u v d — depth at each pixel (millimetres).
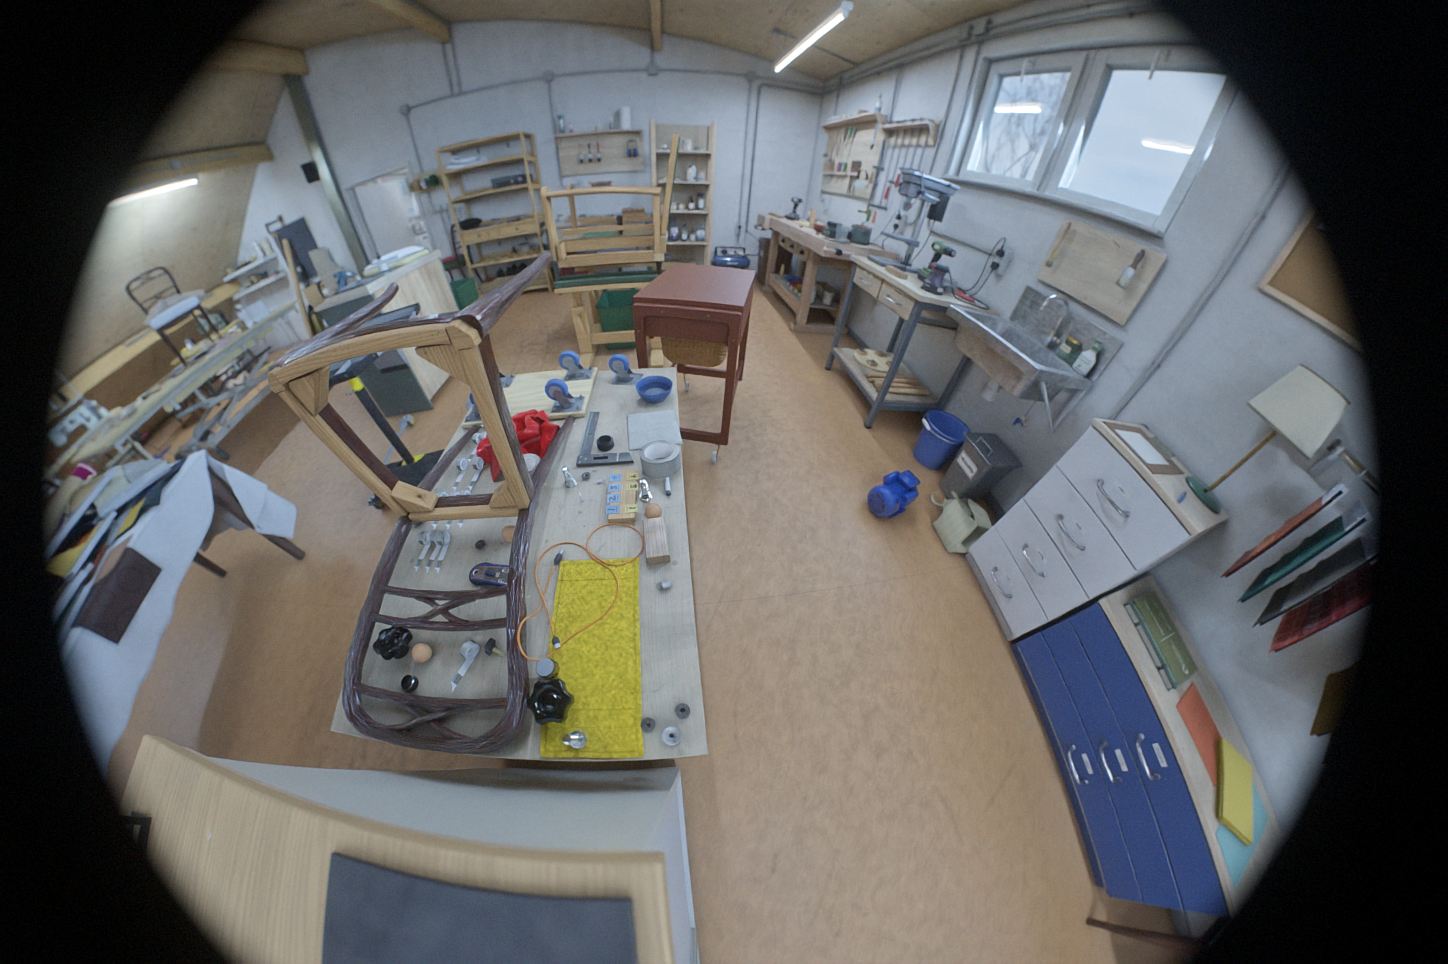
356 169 2024
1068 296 956
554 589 632
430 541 648
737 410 1967
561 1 1267
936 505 1559
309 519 1270
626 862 155
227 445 1655
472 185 2617
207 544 854
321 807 140
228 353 1370
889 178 1880
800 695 992
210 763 116
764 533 1407
